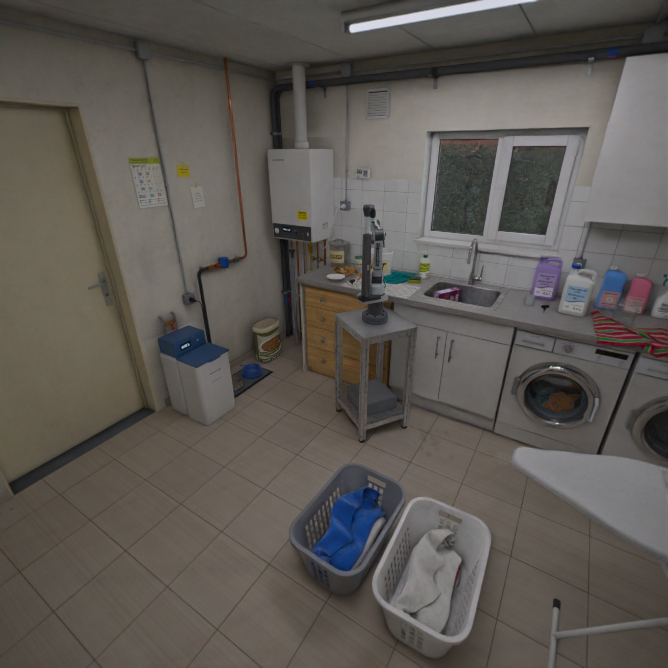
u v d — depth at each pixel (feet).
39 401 7.699
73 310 7.852
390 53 8.453
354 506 6.249
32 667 4.890
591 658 4.956
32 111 6.566
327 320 10.219
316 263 12.069
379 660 4.945
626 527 3.460
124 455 8.293
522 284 9.062
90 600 5.618
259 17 6.141
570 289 7.490
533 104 7.687
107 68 6.985
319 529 6.342
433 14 5.326
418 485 7.525
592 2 5.566
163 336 8.992
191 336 9.037
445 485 7.522
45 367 7.651
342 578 5.244
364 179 10.180
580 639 5.149
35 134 6.673
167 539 6.496
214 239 9.951
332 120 10.042
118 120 7.342
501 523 6.753
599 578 5.881
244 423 9.254
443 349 8.618
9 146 6.415
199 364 8.493
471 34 7.086
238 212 10.436
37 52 6.101
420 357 9.019
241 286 11.181
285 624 5.324
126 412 9.424
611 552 6.259
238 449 8.448
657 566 6.047
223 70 9.038
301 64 9.307
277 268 12.385
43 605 5.558
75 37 6.418
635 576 5.906
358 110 9.585
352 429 9.041
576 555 6.215
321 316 10.279
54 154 6.972
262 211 11.211
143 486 7.524
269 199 11.345
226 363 9.191
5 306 6.868
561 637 5.042
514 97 7.809
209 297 10.251
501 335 7.796
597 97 7.143
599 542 6.419
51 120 6.820
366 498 6.717
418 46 7.891
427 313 8.496
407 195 9.730
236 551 6.298
